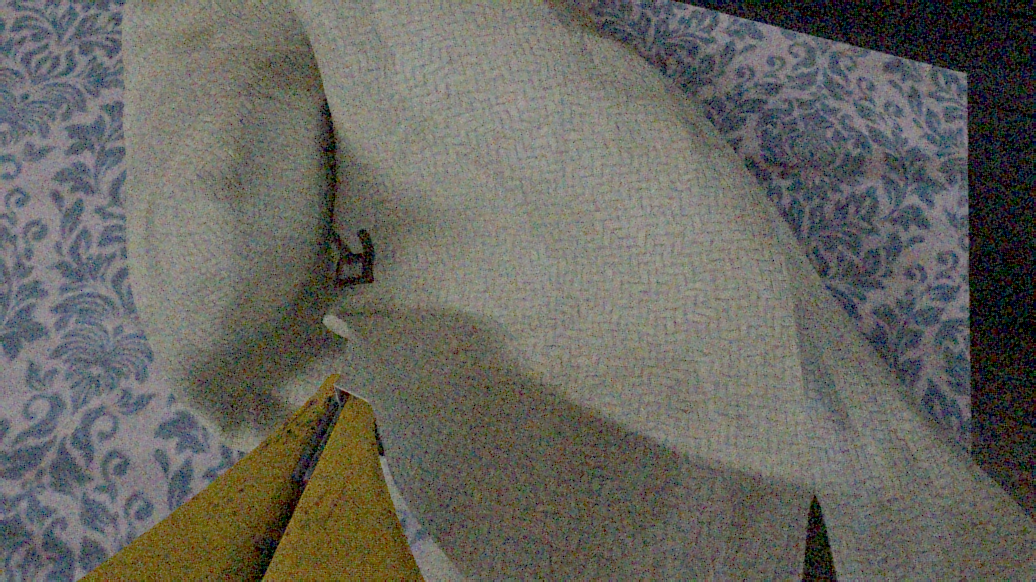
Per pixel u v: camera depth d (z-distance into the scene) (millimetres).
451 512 167
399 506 222
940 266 290
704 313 182
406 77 187
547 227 199
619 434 179
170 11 248
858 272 285
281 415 236
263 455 134
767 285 184
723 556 166
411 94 187
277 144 182
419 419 179
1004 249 1003
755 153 305
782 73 325
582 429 182
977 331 1193
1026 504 1080
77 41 301
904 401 199
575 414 185
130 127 221
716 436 174
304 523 115
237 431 230
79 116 286
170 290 179
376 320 201
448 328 207
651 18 332
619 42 210
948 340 276
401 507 222
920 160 311
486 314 208
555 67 190
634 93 193
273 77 199
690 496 170
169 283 177
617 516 169
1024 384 1160
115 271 261
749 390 177
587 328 193
